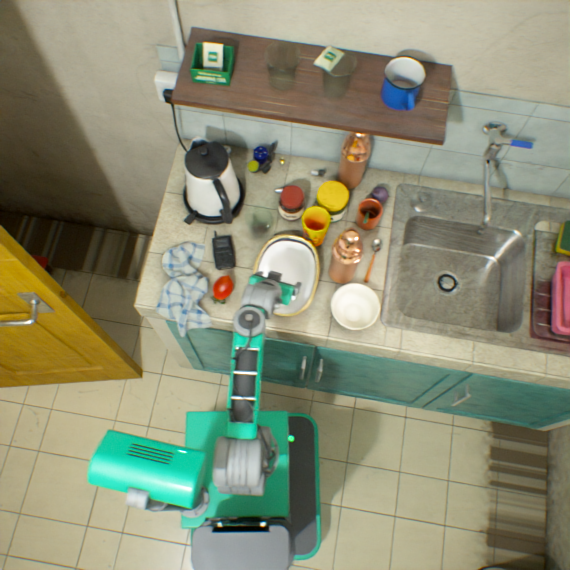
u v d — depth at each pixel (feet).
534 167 5.900
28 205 9.008
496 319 6.457
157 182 7.612
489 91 5.060
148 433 8.290
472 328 5.805
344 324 5.735
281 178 6.346
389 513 7.983
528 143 5.234
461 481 8.132
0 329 6.011
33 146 7.294
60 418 8.343
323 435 8.313
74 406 8.401
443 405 7.798
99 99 6.140
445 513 7.996
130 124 6.474
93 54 5.495
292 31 4.809
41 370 7.803
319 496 7.257
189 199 5.991
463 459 8.230
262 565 4.023
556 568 7.457
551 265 6.064
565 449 7.752
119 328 8.792
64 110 6.441
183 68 4.792
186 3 4.725
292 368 7.289
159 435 8.283
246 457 3.912
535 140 5.512
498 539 7.892
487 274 6.636
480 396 6.960
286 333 5.822
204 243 6.080
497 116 5.295
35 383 8.337
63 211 8.992
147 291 5.898
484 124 5.426
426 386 6.958
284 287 4.983
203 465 3.389
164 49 5.226
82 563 7.728
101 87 5.944
